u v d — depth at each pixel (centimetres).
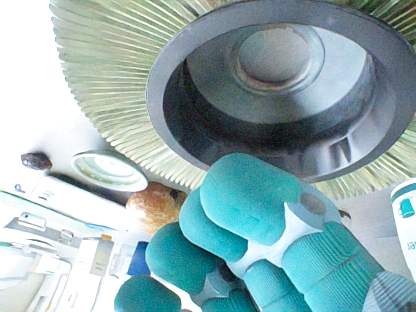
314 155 17.0
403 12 8.7
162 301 7.0
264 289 6.0
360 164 14.6
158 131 14.6
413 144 13.9
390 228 40.2
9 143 32.6
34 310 88.3
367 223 39.3
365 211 35.3
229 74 17.1
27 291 204.4
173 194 35.7
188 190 37.4
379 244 44.5
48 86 21.7
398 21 9.0
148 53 11.8
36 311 88.4
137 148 18.5
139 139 17.4
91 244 80.7
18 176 43.7
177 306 7.2
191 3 9.5
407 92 9.7
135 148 17.9
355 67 14.9
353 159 14.6
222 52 15.8
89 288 132.1
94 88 13.2
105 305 110.7
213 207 5.2
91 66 12.2
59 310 150.6
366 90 13.6
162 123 13.9
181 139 15.6
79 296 137.6
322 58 15.0
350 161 14.7
